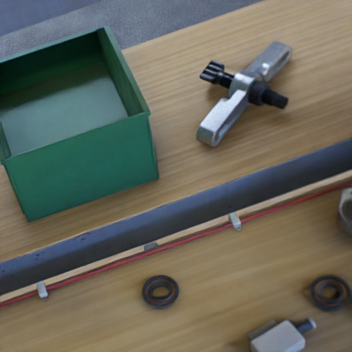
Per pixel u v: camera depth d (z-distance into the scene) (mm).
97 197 813
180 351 717
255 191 824
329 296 723
